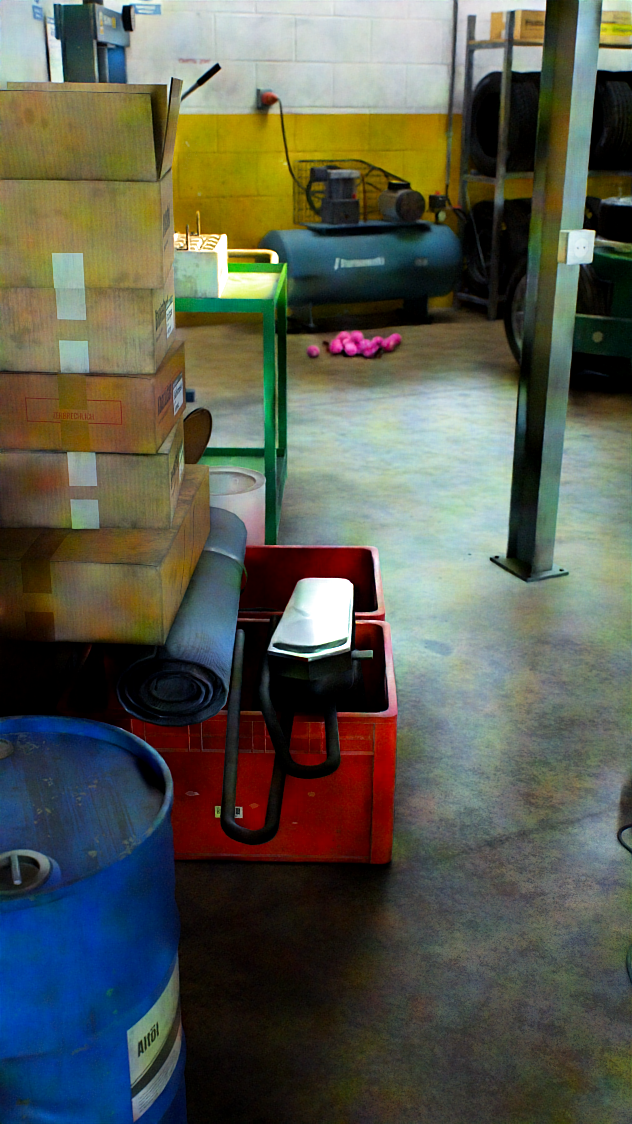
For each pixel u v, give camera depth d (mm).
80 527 2046
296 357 6299
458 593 3314
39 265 1830
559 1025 1772
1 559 1915
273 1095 1645
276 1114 1614
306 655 1981
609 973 1878
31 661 2175
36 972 1176
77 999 1213
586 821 2272
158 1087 1358
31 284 1840
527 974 1875
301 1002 1814
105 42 4393
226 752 1887
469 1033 1756
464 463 4491
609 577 3430
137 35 6395
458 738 2564
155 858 1263
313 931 1969
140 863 1231
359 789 2077
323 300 6931
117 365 1953
